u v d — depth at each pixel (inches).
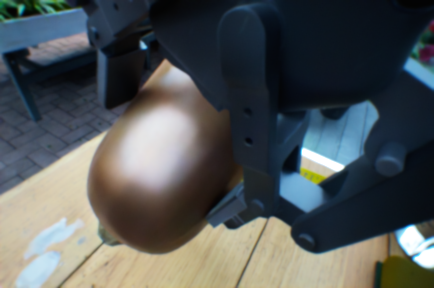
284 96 2.36
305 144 27.94
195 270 10.60
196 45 2.74
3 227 10.96
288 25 2.02
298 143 3.33
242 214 4.08
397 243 12.82
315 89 2.13
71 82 83.24
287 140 2.91
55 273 9.86
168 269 10.49
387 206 2.20
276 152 2.72
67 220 11.57
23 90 60.13
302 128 3.29
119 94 5.12
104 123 69.43
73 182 13.19
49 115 69.14
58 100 74.86
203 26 2.55
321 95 2.13
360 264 11.72
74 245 10.76
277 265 11.20
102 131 66.88
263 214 3.40
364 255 12.09
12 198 12.06
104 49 4.18
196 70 2.92
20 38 47.15
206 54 2.71
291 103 2.37
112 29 3.20
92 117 70.73
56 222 11.43
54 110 71.01
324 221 2.75
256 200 3.33
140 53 4.61
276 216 3.55
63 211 11.88
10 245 10.44
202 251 11.25
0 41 44.65
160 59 105.29
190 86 4.65
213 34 2.52
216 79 2.79
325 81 2.05
